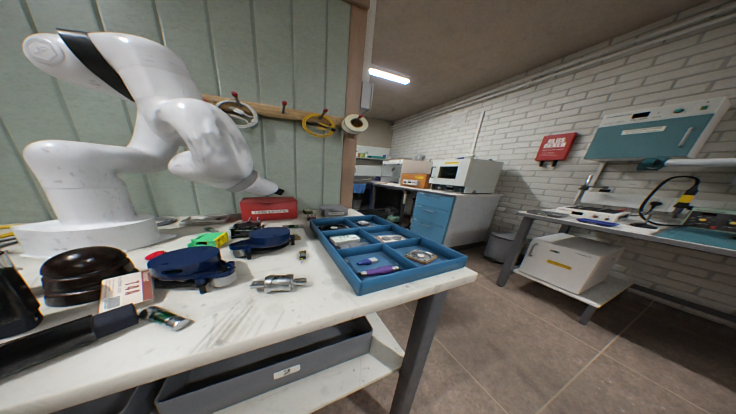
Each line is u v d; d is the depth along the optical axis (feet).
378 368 1.492
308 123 2.113
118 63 0.771
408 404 1.535
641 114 3.249
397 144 10.738
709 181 3.100
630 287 3.737
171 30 1.489
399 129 10.481
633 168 3.746
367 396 1.994
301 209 2.425
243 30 1.651
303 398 1.275
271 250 1.106
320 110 2.116
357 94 2.212
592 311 3.014
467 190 5.295
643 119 3.235
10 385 0.430
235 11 1.593
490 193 5.839
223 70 1.688
